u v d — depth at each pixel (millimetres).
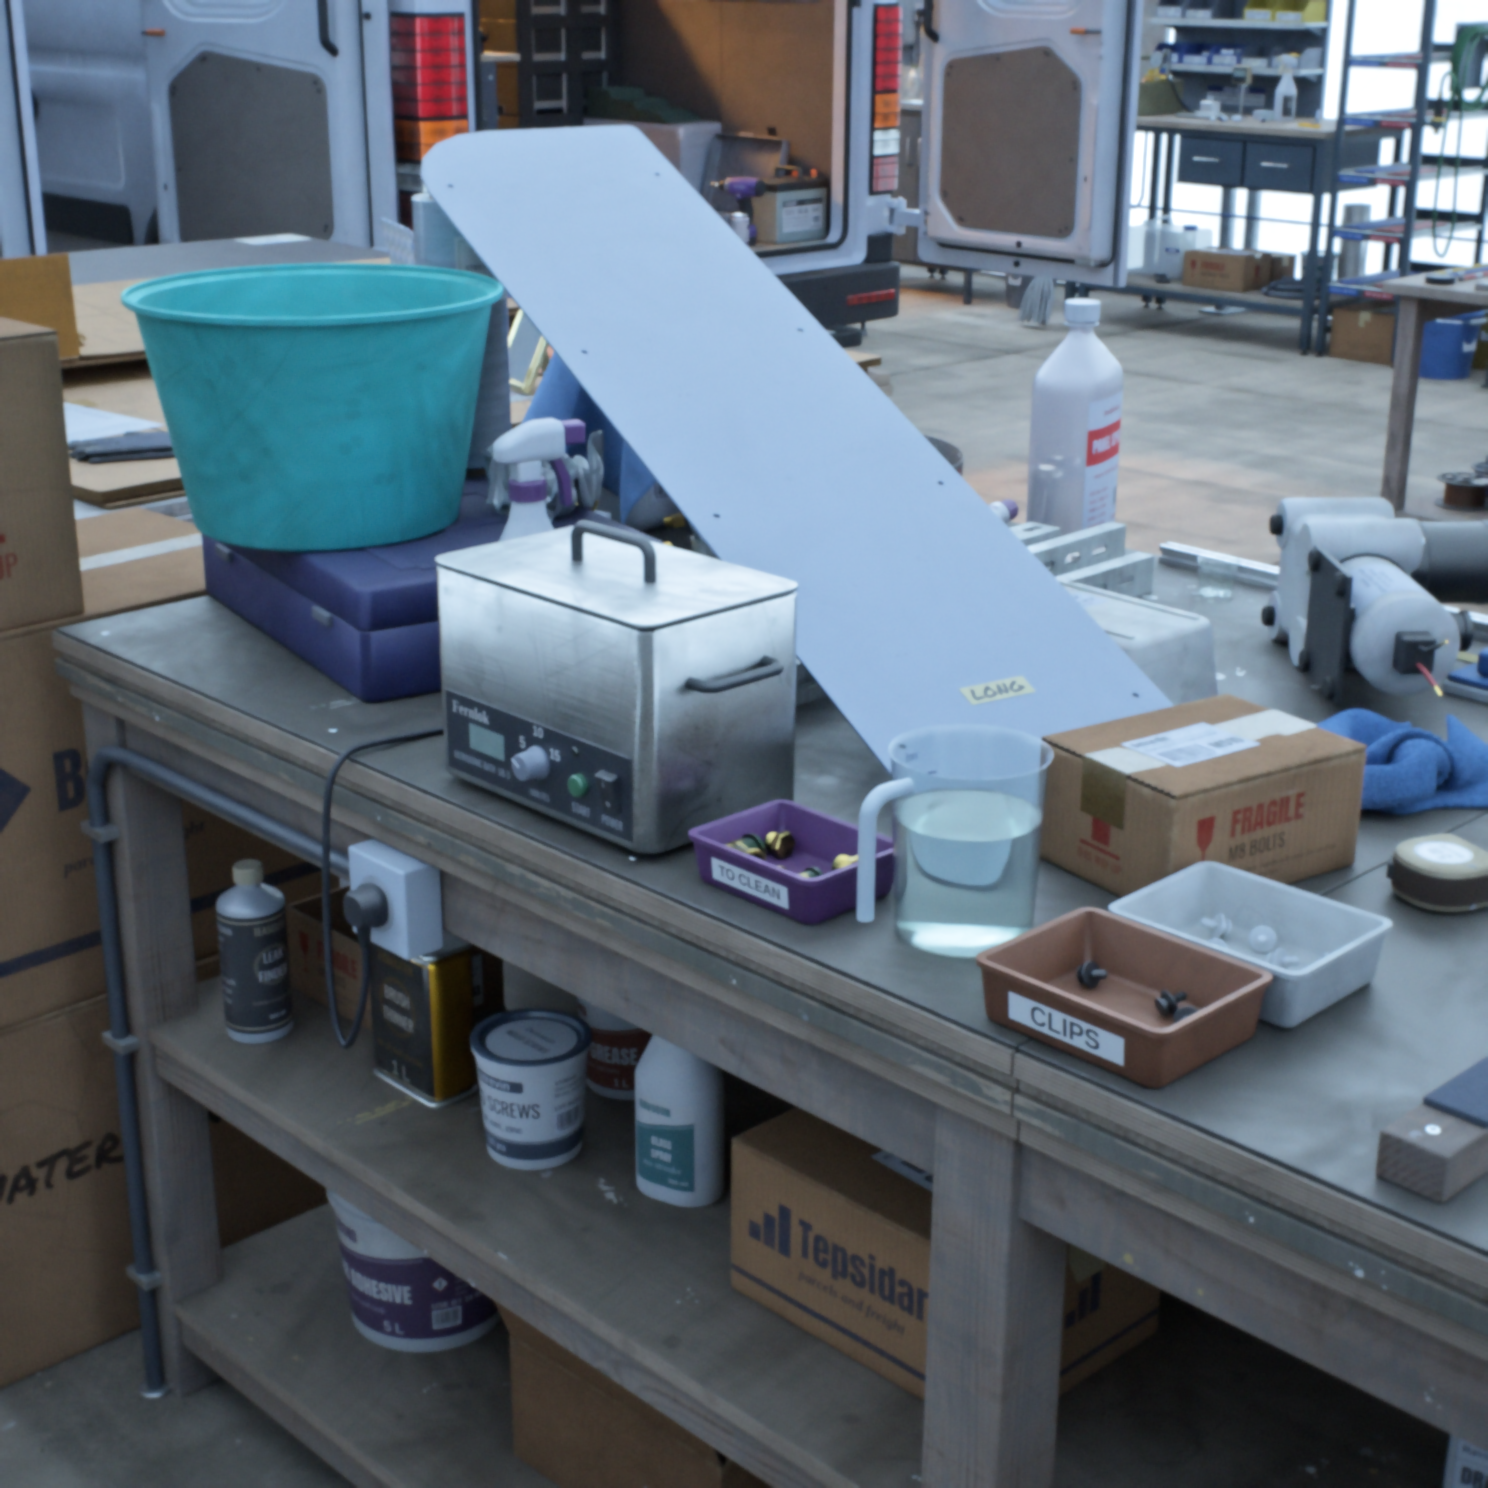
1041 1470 1632
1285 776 1666
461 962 2238
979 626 1991
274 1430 2544
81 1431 2541
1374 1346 1330
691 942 1684
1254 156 9195
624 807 1730
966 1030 1483
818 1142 1912
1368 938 1506
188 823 2610
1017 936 1507
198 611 2391
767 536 2020
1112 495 2587
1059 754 1708
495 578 1786
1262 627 2349
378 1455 2298
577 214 2386
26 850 2462
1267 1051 1448
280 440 2113
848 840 1709
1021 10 7082
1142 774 1645
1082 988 1527
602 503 2713
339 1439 2334
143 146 7551
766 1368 1857
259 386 2087
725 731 1752
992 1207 1527
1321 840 1710
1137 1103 1390
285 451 2119
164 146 6683
